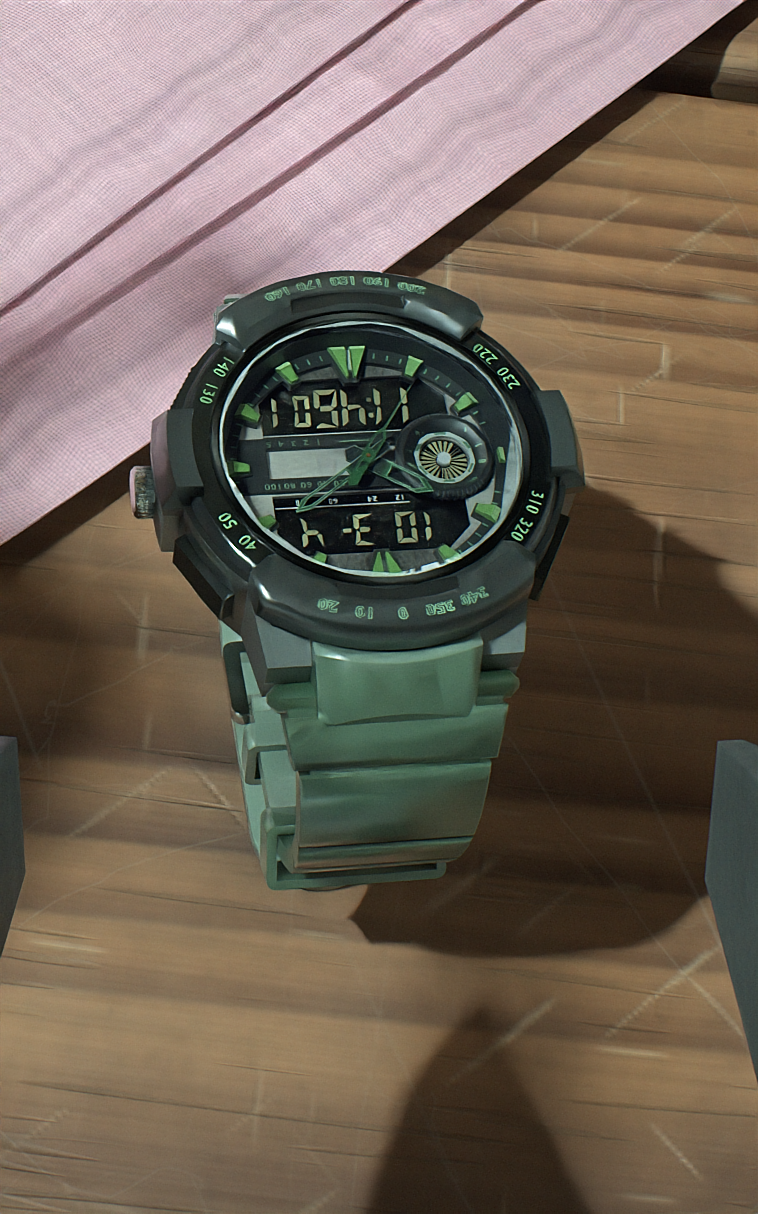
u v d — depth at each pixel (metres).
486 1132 0.187
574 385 0.231
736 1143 0.187
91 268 0.230
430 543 0.171
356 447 0.175
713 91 0.261
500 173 0.242
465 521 0.173
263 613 0.166
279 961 0.196
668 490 0.224
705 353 0.234
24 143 0.238
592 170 0.248
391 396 0.179
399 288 0.180
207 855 0.202
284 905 0.199
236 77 0.243
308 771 0.168
